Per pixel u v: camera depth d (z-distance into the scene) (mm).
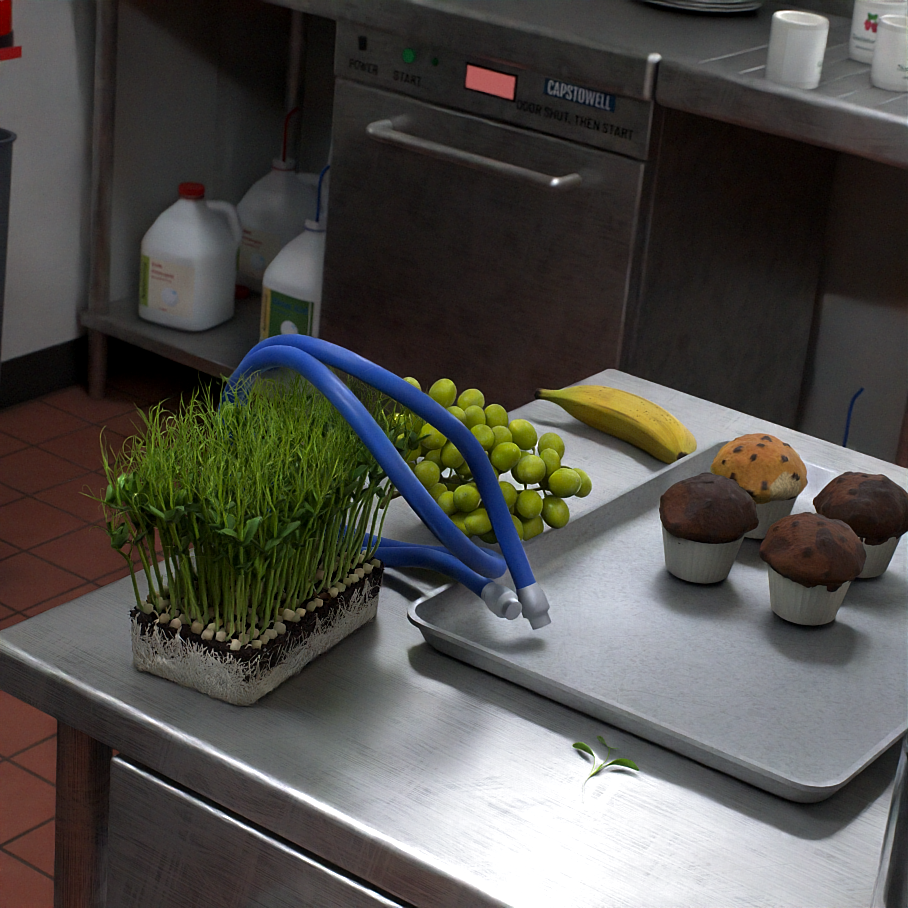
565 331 3489
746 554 1702
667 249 3449
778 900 1279
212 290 4134
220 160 4450
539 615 1535
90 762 1514
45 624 1505
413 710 1442
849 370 3983
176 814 1412
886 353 3929
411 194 3603
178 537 1410
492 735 1422
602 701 1425
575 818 1341
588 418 1900
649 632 1569
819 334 4001
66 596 3503
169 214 4115
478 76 3456
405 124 3572
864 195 3873
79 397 4251
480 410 1669
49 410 4180
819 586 1571
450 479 1681
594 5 3658
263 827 1378
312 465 1449
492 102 3457
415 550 1594
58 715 1456
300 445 1480
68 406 4206
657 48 3405
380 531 1541
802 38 3202
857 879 1306
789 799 1374
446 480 1681
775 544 1582
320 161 4606
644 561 1675
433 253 3608
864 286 3920
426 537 1683
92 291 4168
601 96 3331
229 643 1416
